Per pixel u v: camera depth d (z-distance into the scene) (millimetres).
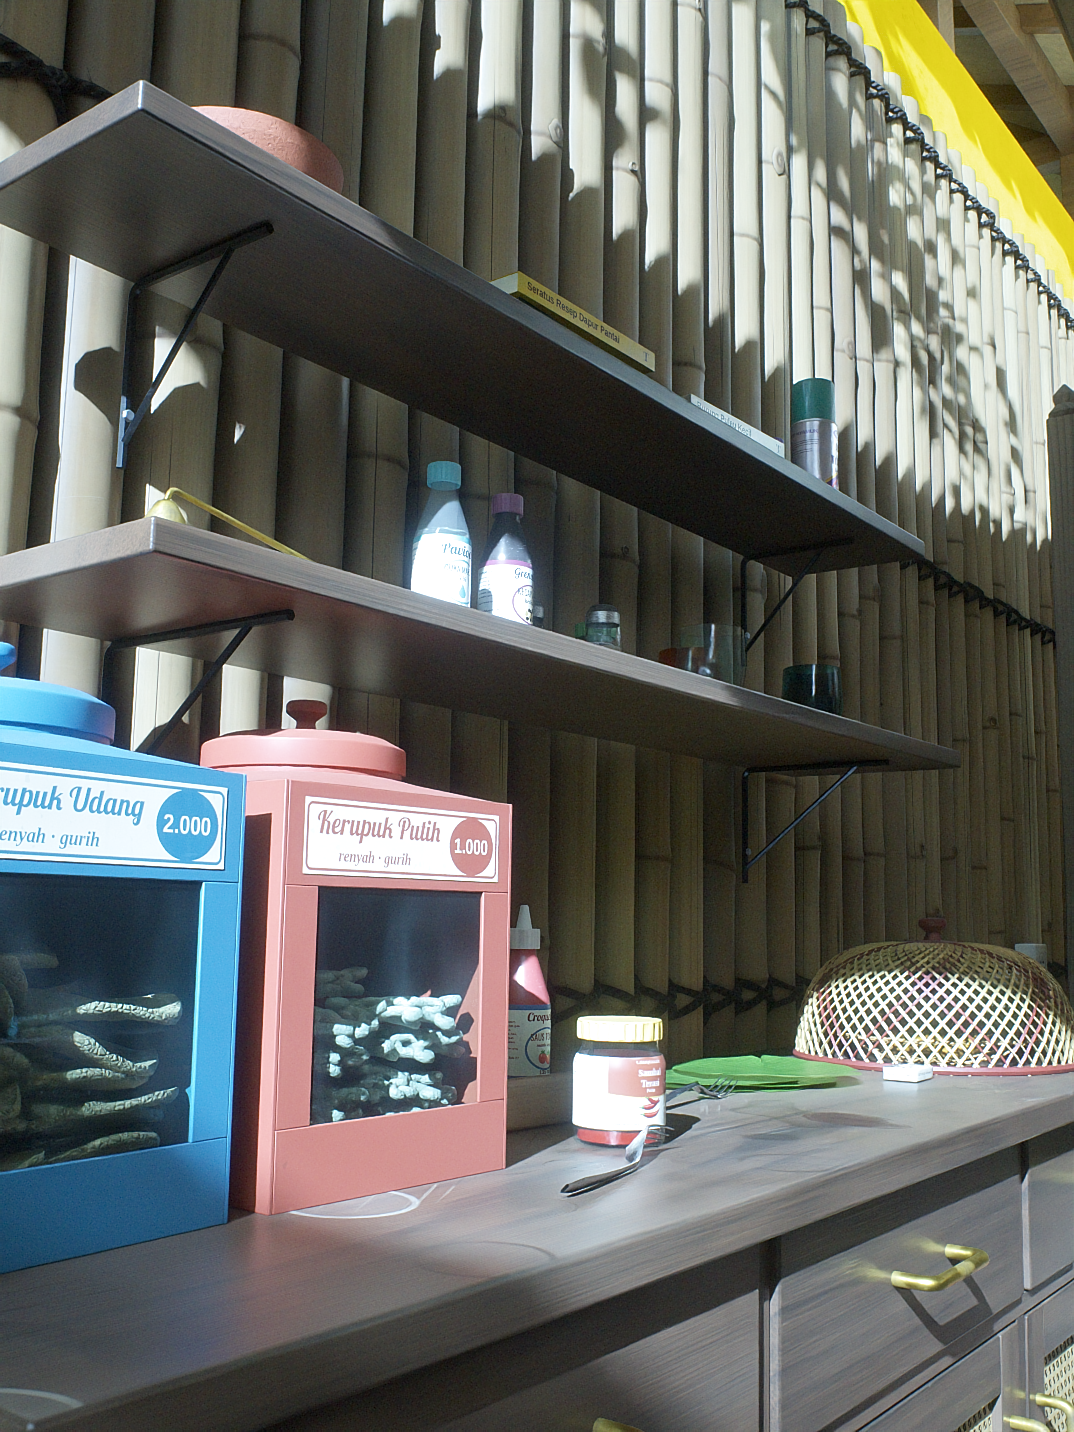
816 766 1679
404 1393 591
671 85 1788
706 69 1913
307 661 1057
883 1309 988
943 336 2608
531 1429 658
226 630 909
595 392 1237
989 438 2774
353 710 1261
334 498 1235
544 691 1180
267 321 1098
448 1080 926
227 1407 493
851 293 2228
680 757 1704
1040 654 2908
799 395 1755
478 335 1119
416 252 1000
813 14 2209
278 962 756
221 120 911
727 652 1803
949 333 2611
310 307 1071
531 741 1449
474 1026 917
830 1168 907
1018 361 2956
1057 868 2898
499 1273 627
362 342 1136
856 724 1465
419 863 849
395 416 1311
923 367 2474
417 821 850
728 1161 929
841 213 2234
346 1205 768
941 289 2622
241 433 1165
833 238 2225
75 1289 585
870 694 2179
